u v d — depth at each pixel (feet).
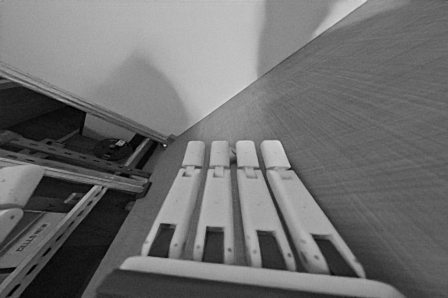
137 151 2.310
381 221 0.231
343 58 0.578
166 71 1.177
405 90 0.336
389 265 0.200
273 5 0.803
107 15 0.878
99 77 1.256
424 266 0.182
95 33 0.965
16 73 1.185
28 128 2.369
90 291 0.762
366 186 0.272
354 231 0.244
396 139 0.287
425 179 0.228
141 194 1.209
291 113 0.577
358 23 0.675
